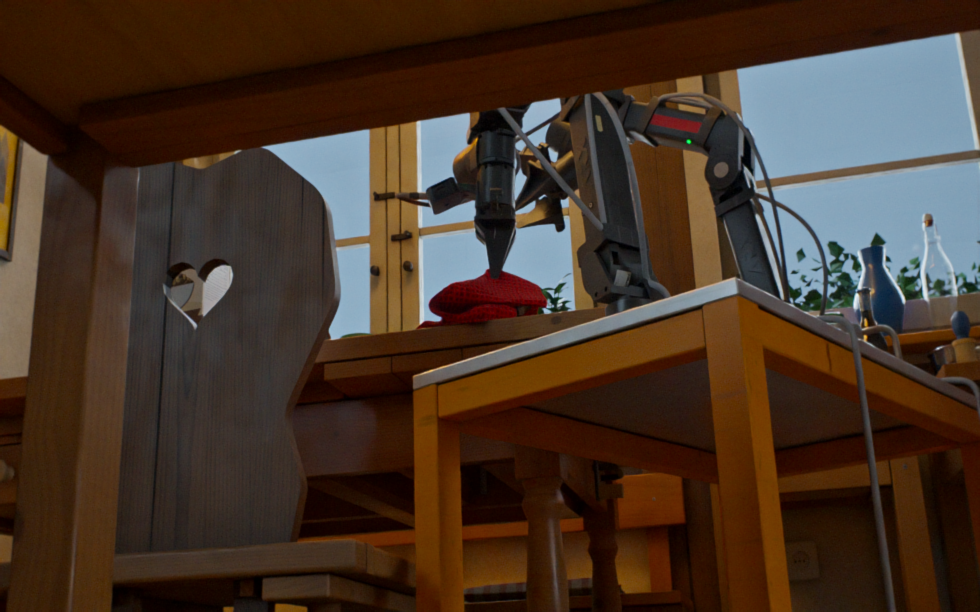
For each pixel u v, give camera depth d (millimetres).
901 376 1246
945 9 527
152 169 1228
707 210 2670
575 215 2814
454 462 1195
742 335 946
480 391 1153
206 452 1121
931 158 2635
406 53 560
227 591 1191
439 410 1190
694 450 1615
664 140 1732
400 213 2947
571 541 2529
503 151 1530
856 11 525
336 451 1519
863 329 2237
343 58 569
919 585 2045
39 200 2903
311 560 1025
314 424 1538
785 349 1013
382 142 3014
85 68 568
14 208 2771
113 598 1104
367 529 2130
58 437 578
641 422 1438
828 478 2137
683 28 532
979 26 542
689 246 2654
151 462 1128
